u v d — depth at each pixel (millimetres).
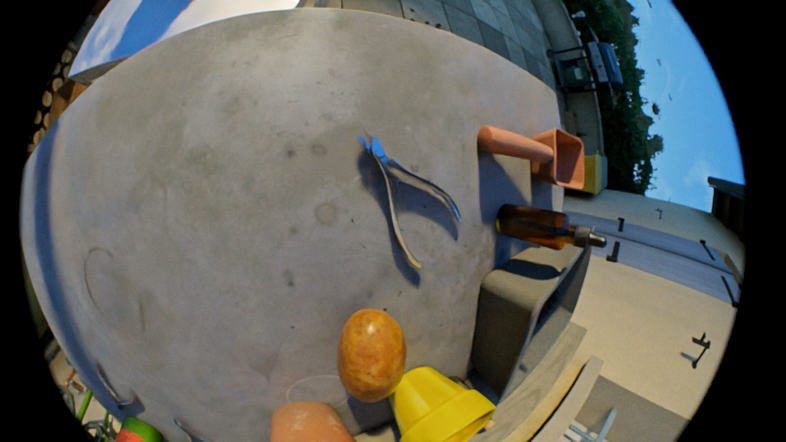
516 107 199
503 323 181
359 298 155
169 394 83
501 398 177
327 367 155
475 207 190
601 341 270
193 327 100
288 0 147
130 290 71
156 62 51
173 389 87
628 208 1072
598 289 441
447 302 200
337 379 162
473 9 1071
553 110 252
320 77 111
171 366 88
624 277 419
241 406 123
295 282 131
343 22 105
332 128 123
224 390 114
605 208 1204
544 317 297
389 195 140
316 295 140
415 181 156
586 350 276
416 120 146
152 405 67
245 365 122
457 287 202
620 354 201
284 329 133
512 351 167
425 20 938
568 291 282
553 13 1370
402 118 141
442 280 189
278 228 121
